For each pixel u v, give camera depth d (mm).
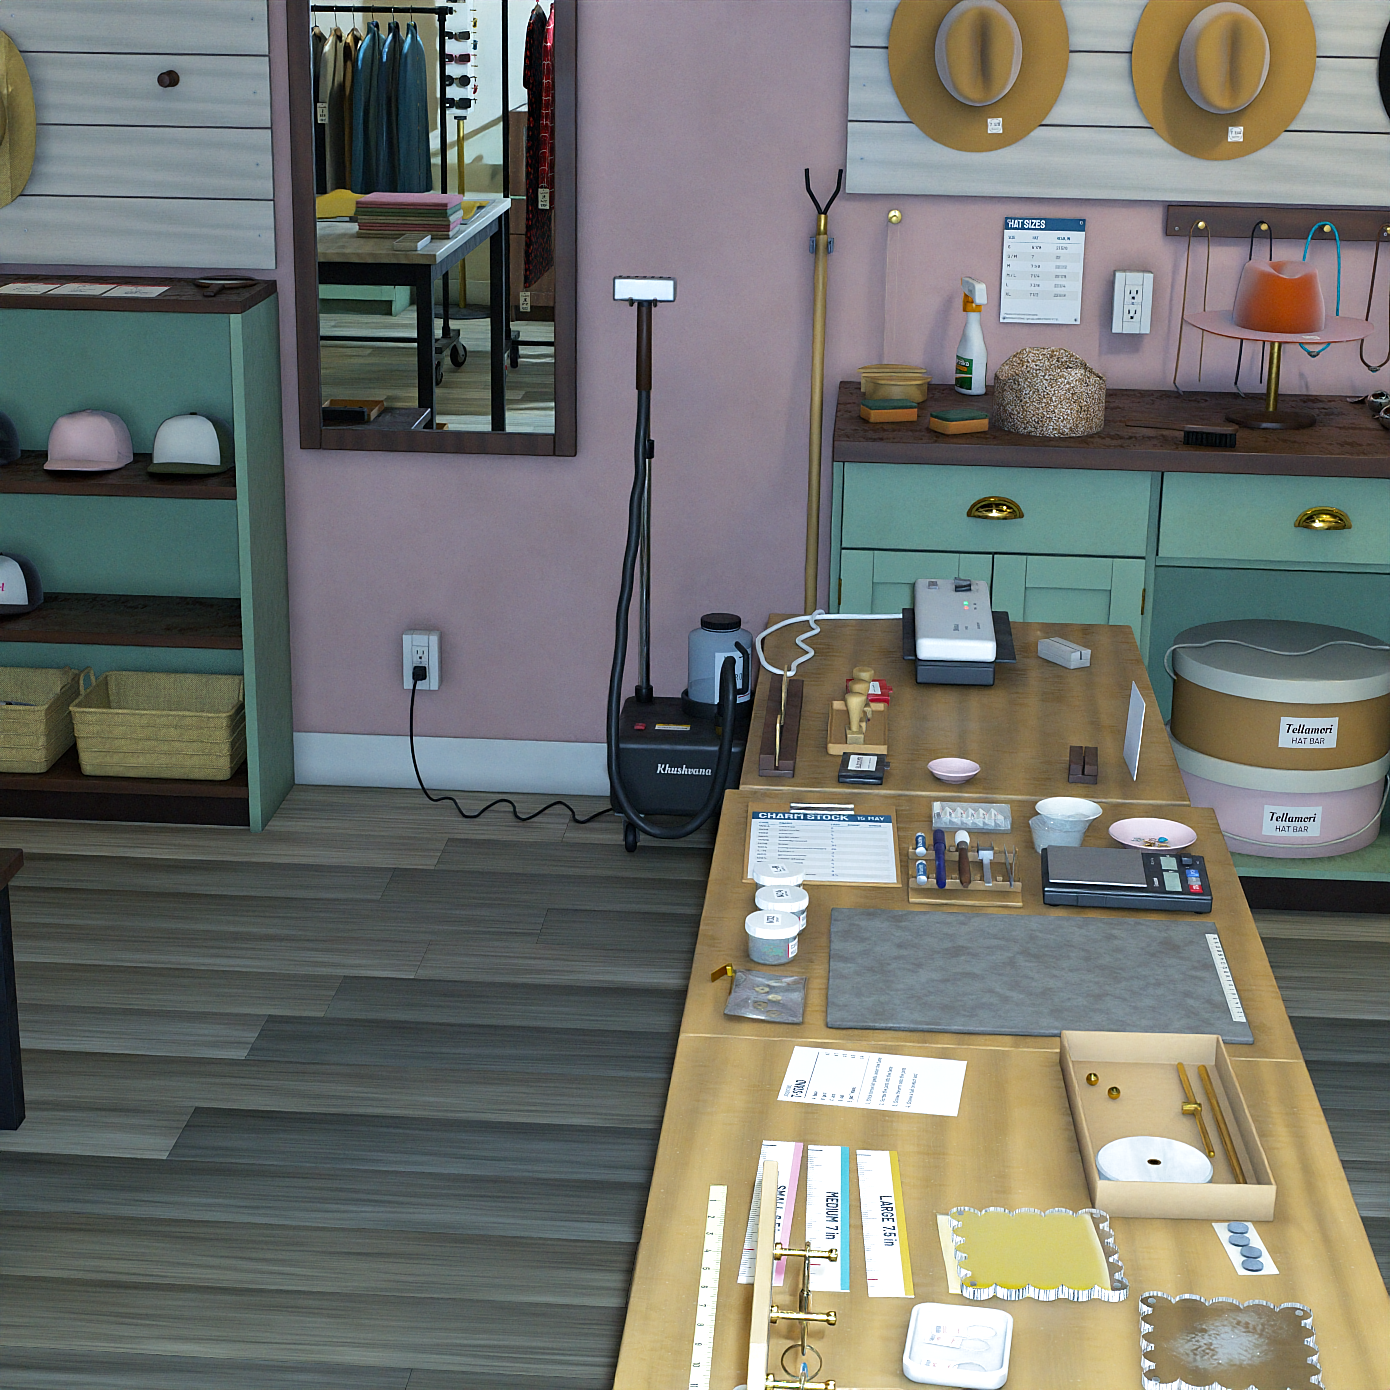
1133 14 4902
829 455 5227
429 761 5486
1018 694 3178
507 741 5459
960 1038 2203
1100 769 2903
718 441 5236
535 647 5398
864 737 2990
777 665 3285
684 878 5023
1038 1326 1754
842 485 4660
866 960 2349
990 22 4813
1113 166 4991
